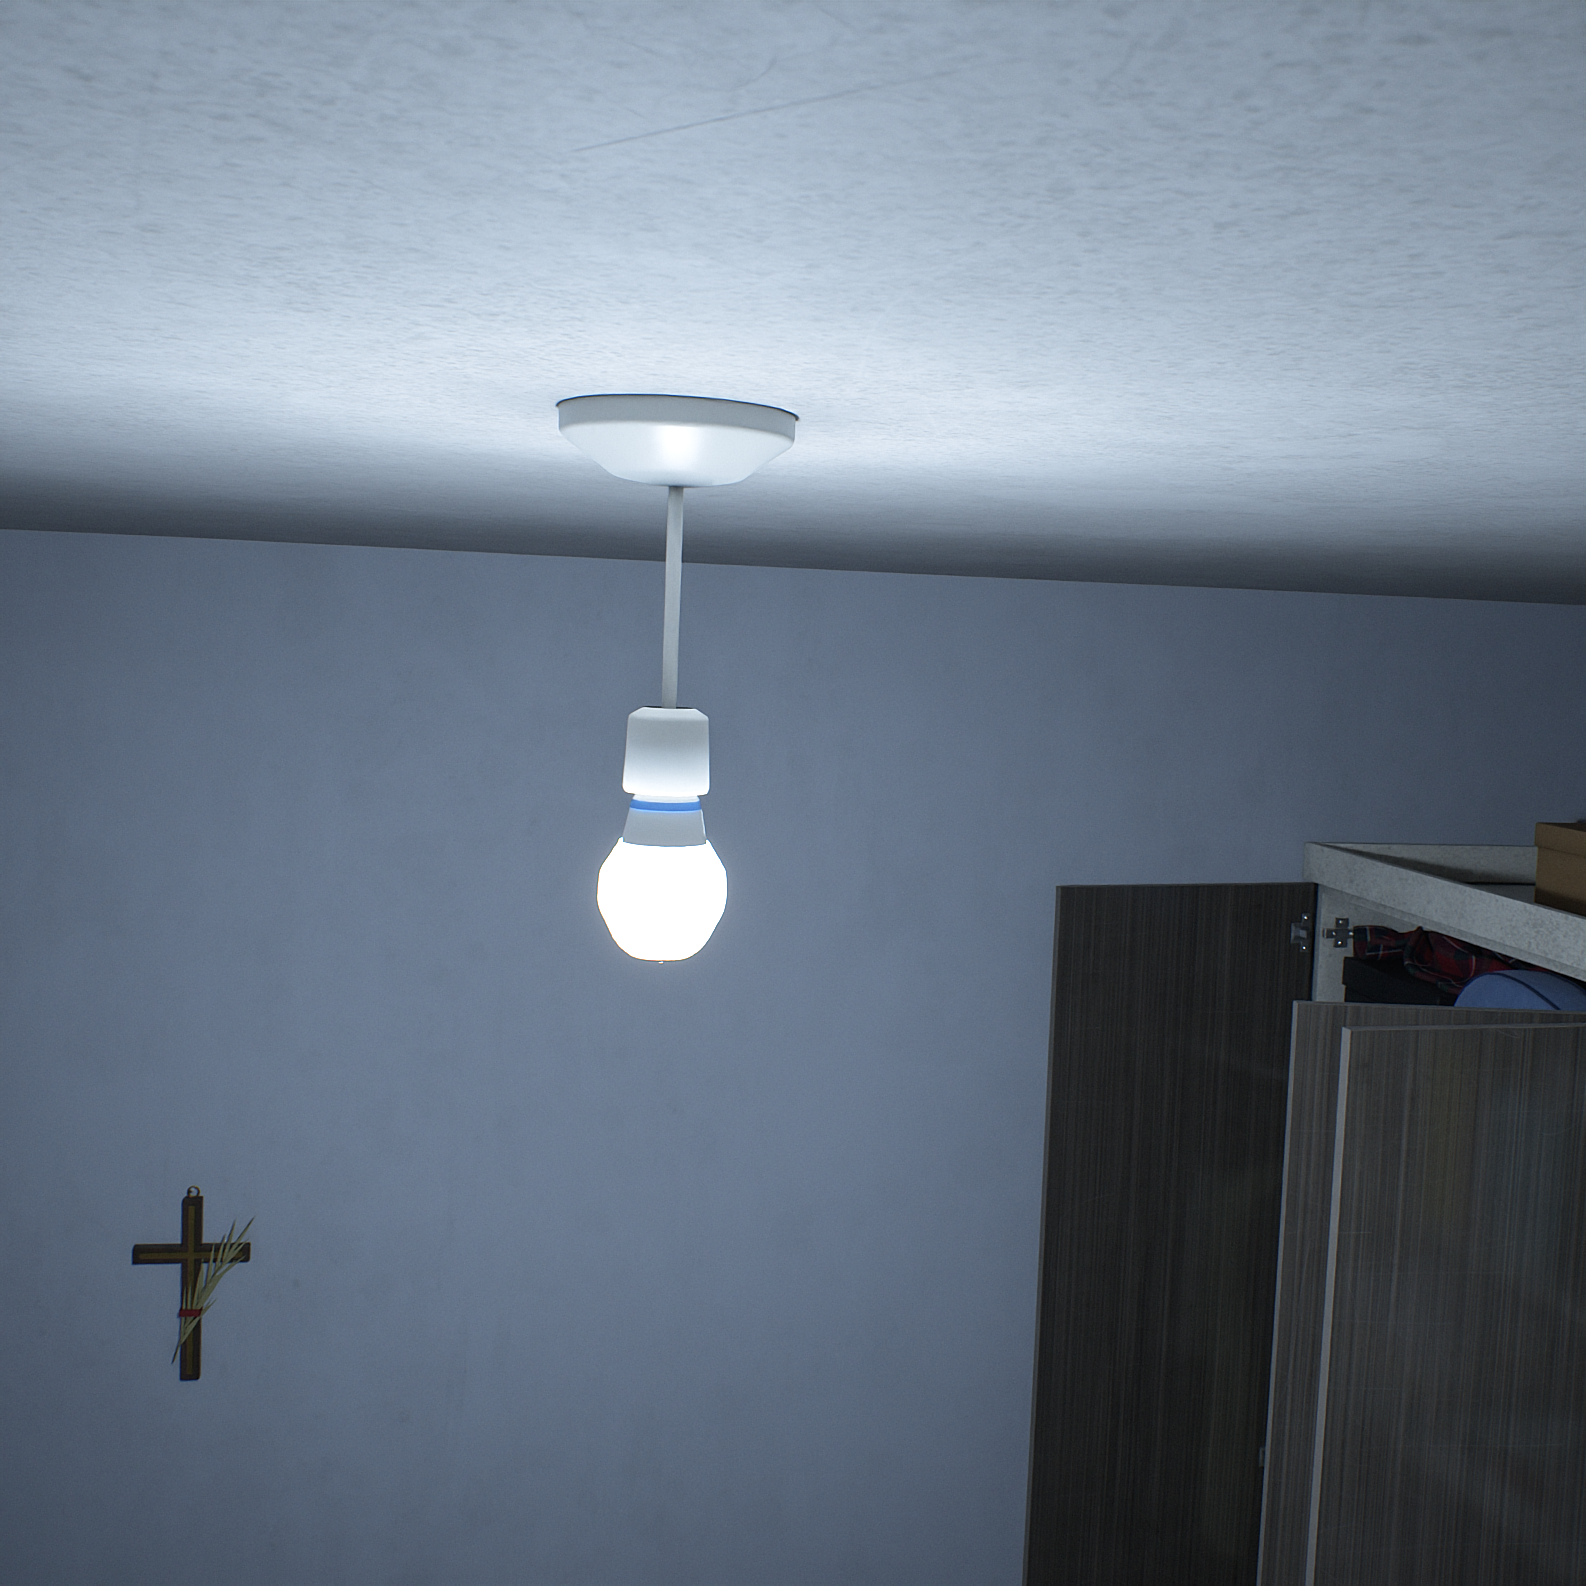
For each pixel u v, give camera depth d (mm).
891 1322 2514
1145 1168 2487
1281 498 1043
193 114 327
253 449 996
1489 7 247
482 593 2313
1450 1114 1590
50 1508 2298
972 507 1199
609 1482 2449
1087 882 2520
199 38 283
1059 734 2493
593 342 572
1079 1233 2456
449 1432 2398
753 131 325
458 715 2320
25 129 341
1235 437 756
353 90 309
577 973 2381
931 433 782
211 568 2242
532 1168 2391
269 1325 2336
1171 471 909
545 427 822
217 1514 2343
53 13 274
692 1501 2476
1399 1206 1585
